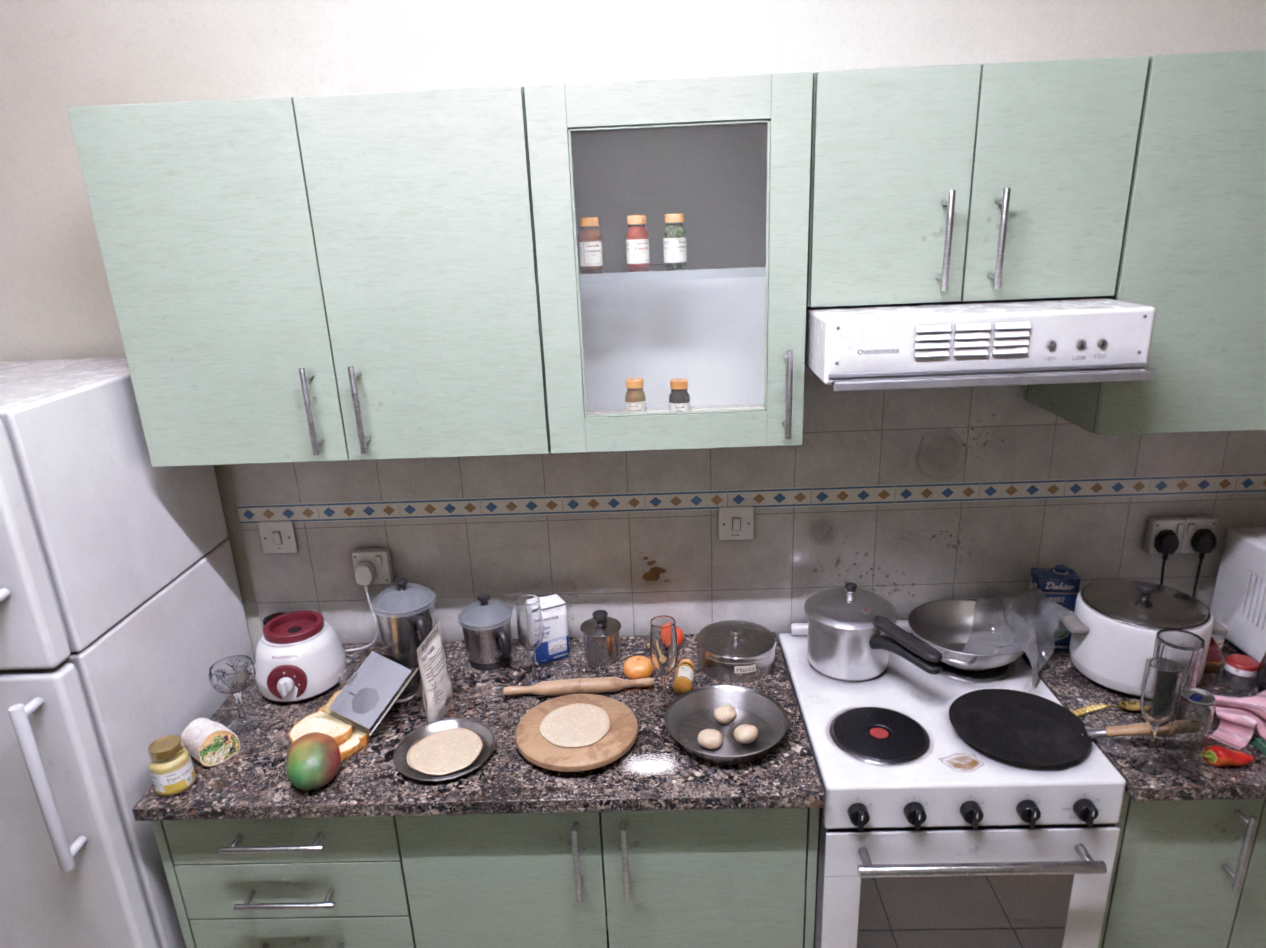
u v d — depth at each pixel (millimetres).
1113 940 1658
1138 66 1382
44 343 1906
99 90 1730
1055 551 2012
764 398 1582
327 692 1909
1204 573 2023
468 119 1429
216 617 1946
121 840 1582
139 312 1548
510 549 2039
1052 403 1762
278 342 1561
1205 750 1549
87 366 1761
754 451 1945
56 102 1739
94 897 1586
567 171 1453
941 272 1496
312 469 1982
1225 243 1470
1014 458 1938
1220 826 1563
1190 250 1475
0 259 1846
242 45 1697
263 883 1654
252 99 1425
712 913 1656
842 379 1422
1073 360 1404
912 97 1404
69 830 1535
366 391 1588
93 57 1710
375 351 1563
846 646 1816
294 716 1821
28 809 1521
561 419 1599
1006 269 1492
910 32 1665
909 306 1516
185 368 1581
